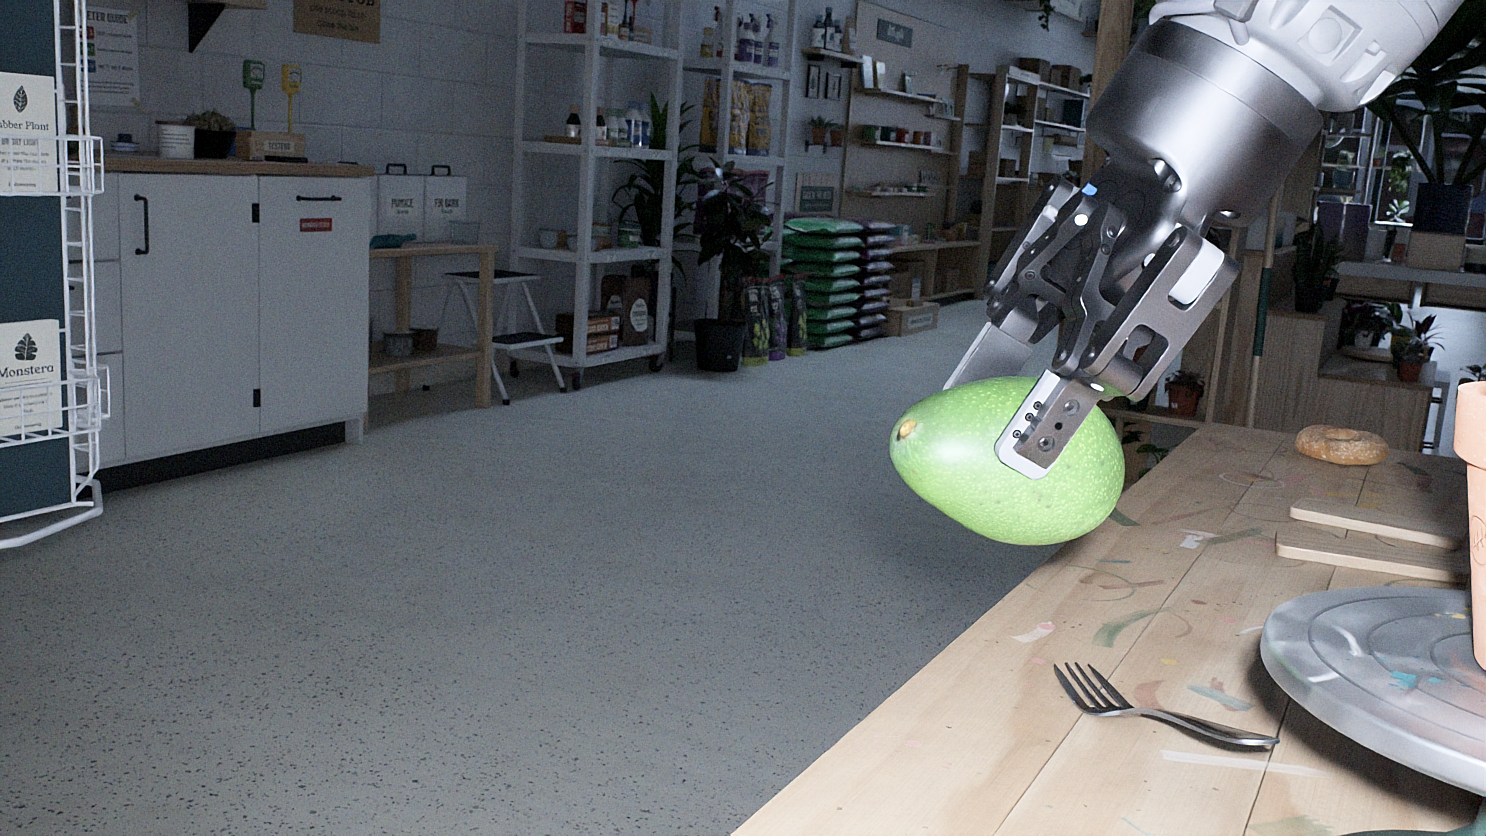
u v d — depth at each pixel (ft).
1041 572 3.012
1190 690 2.375
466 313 18.524
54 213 5.014
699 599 10.270
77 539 10.660
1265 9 1.511
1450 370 27.244
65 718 7.544
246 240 12.600
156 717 7.635
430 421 15.857
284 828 6.537
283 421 13.356
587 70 17.628
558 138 18.193
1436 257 17.715
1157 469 4.167
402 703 8.048
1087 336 1.602
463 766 7.304
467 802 6.915
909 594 10.738
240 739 7.438
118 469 12.048
